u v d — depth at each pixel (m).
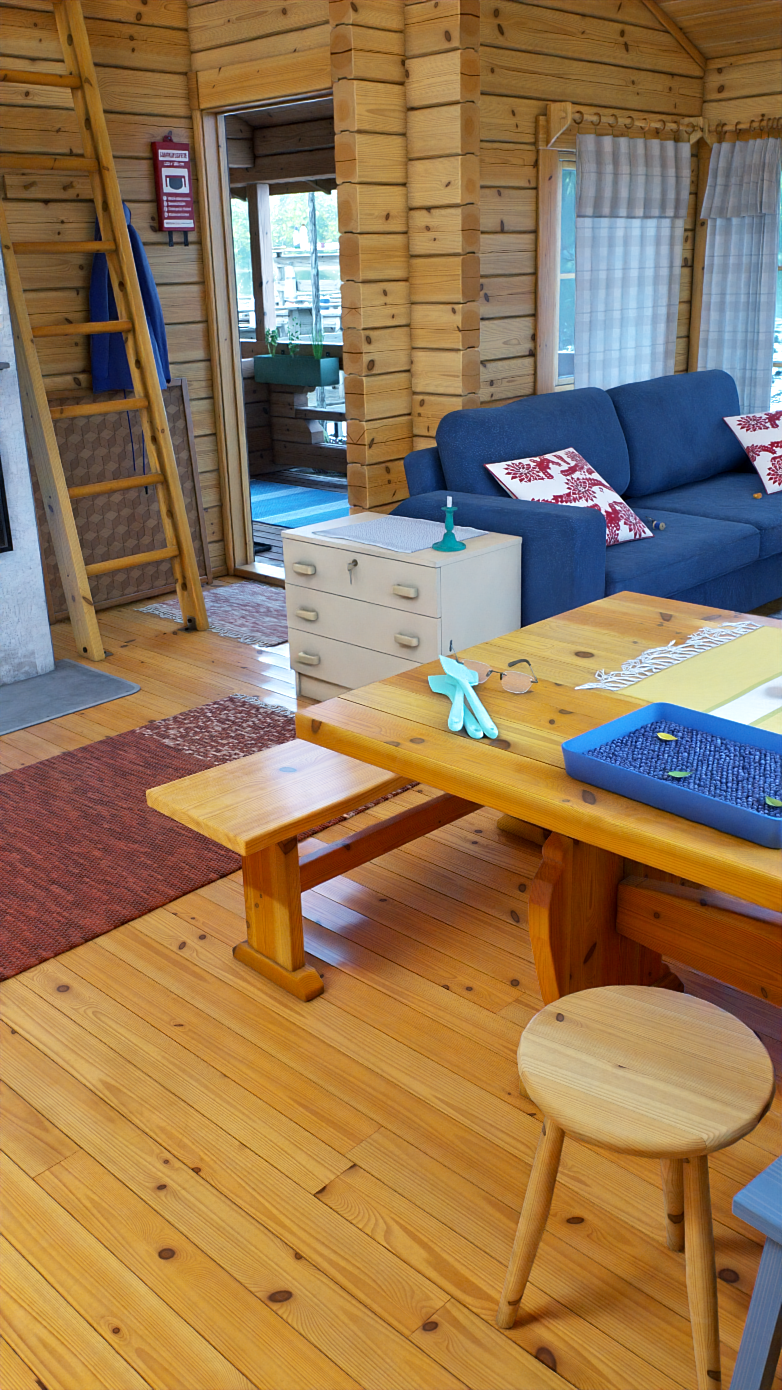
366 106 4.155
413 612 3.571
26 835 3.131
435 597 3.491
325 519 6.838
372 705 1.906
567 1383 1.576
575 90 4.934
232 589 5.430
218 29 4.834
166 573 5.376
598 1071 1.474
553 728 1.792
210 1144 2.023
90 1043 2.295
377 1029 2.313
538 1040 1.535
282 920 2.396
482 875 2.874
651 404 4.735
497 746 1.733
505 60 4.600
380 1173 1.947
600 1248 1.788
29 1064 2.240
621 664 2.061
